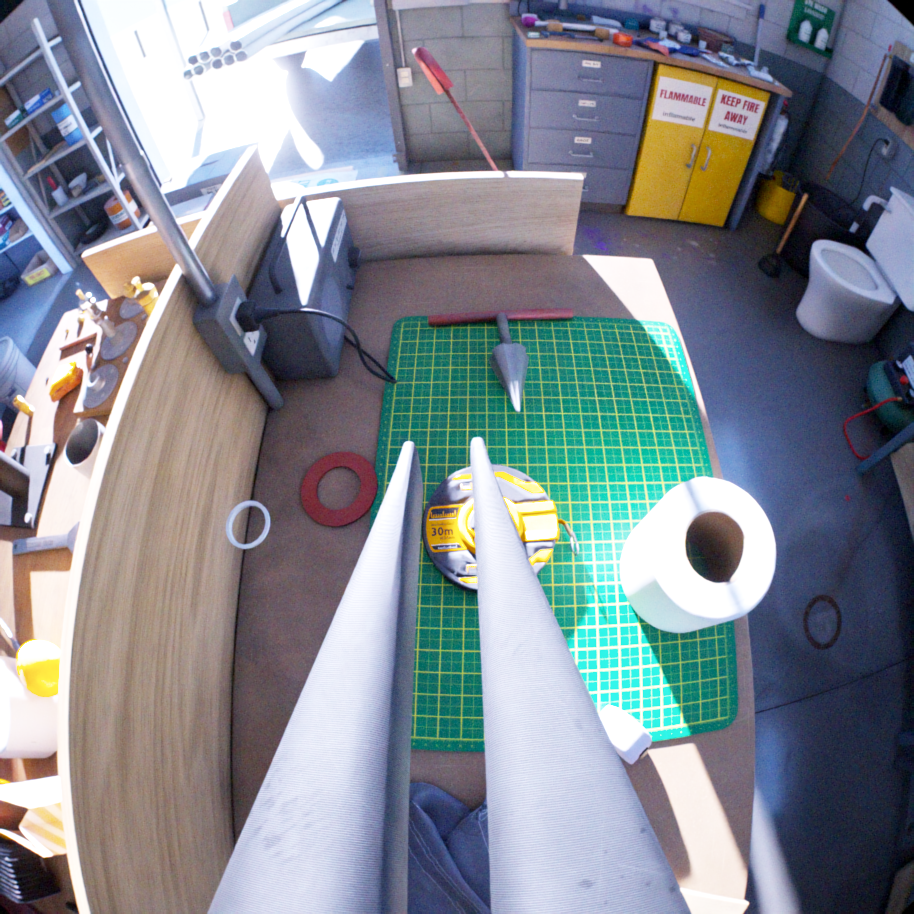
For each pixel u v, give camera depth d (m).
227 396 0.530
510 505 0.533
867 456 1.432
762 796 0.980
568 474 0.578
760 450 1.495
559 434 0.602
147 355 0.367
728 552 0.459
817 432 1.512
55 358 0.717
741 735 0.421
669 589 0.406
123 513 0.333
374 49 3.909
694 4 1.271
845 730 1.018
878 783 0.885
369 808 0.054
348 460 0.600
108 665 0.285
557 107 1.565
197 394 0.461
